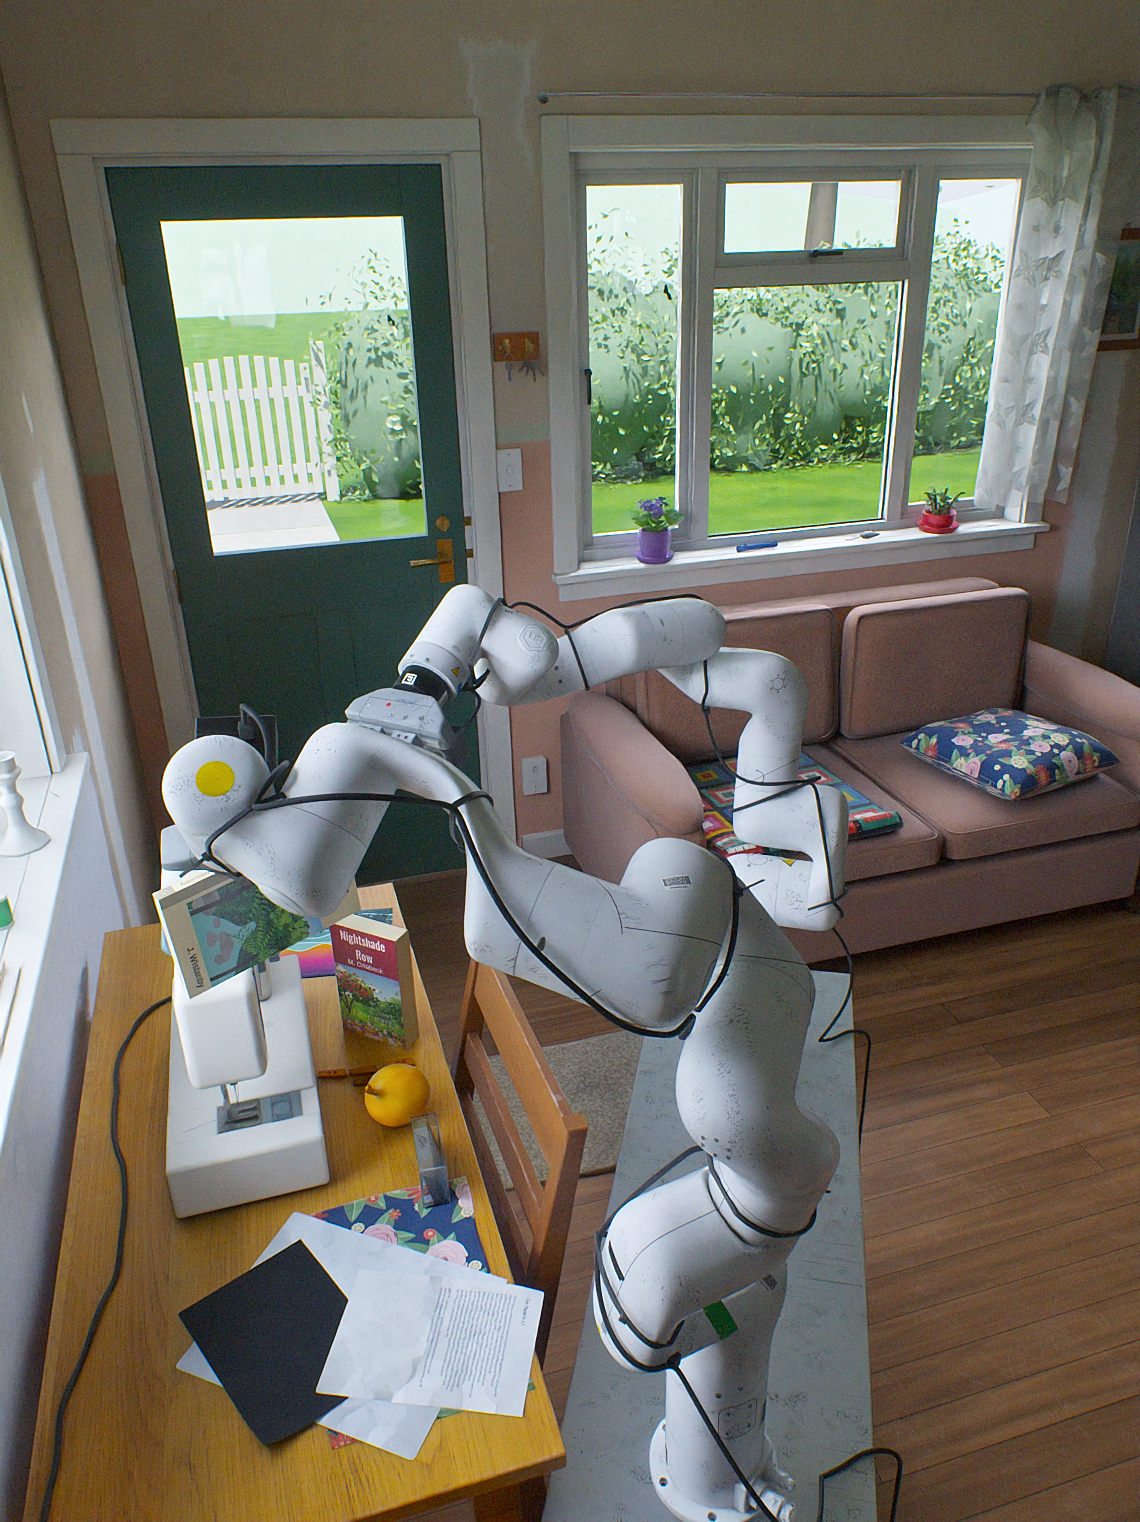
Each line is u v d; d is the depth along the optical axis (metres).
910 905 2.868
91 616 2.531
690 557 3.321
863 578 3.520
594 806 3.037
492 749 3.361
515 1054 1.443
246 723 0.934
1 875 1.524
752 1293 0.962
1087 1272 2.108
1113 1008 2.815
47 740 1.796
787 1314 1.270
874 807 2.871
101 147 2.498
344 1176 1.390
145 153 2.530
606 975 0.745
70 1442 1.089
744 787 1.554
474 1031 1.653
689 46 2.778
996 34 2.983
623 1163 1.483
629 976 0.741
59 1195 1.463
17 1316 1.204
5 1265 1.189
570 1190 1.291
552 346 2.951
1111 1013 2.797
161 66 2.485
